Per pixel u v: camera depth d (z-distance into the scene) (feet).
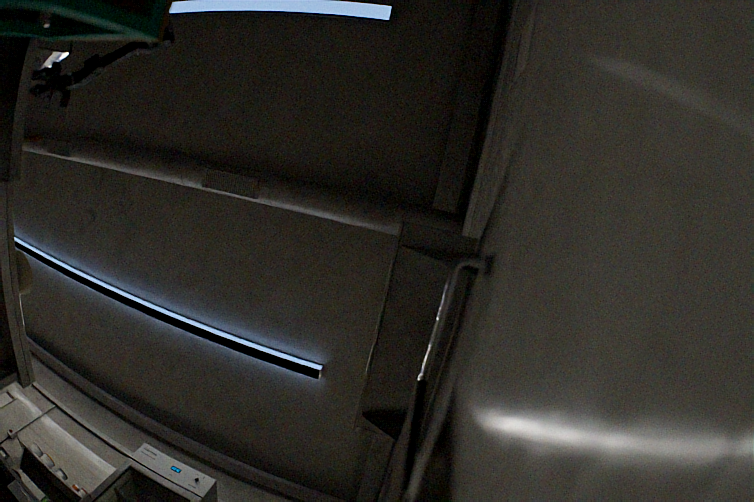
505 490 1.130
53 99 9.662
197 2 7.870
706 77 0.532
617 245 0.877
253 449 10.632
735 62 0.424
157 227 9.616
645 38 0.816
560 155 1.573
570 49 1.630
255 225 9.000
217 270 9.479
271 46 8.026
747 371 0.341
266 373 9.852
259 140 8.545
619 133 0.969
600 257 0.968
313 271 8.950
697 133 0.571
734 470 0.285
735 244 0.431
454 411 2.645
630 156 0.880
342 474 10.162
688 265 0.557
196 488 7.134
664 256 0.647
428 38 7.386
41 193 10.535
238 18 8.014
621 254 0.845
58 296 11.302
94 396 11.162
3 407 8.406
